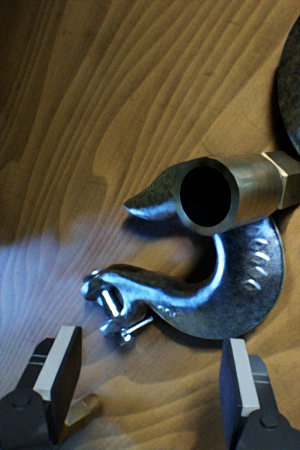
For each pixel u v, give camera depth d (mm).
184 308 197
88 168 250
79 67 240
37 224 291
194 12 189
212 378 218
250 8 173
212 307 188
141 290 214
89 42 232
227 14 179
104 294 236
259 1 170
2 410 116
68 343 148
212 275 188
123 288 222
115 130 231
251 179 126
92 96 238
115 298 238
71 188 263
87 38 233
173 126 207
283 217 179
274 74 171
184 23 193
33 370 140
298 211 175
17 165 294
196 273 213
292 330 185
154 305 210
